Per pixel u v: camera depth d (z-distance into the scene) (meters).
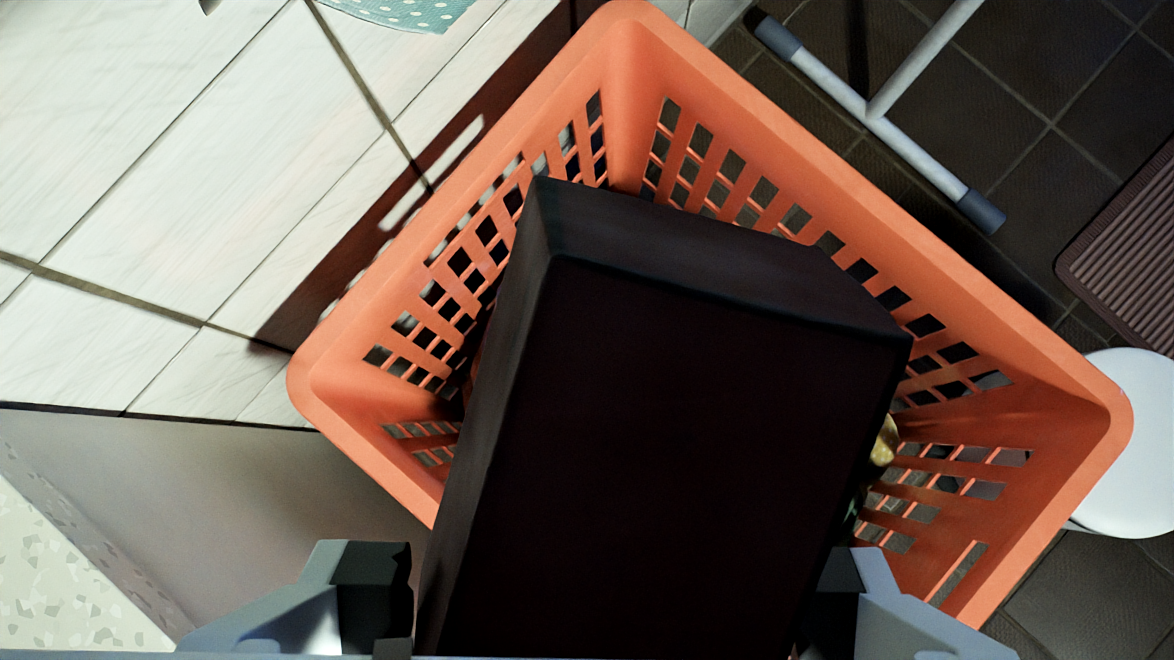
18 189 0.421
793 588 0.163
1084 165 1.345
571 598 0.161
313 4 0.503
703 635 0.164
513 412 0.152
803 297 0.162
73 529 0.458
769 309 0.150
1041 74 1.357
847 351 0.152
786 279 0.169
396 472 0.725
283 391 0.931
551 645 0.163
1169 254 1.328
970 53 1.361
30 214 0.440
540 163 1.085
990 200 1.343
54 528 0.446
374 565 0.180
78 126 0.423
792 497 0.158
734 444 0.155
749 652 0.165
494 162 0.746
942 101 1.356
